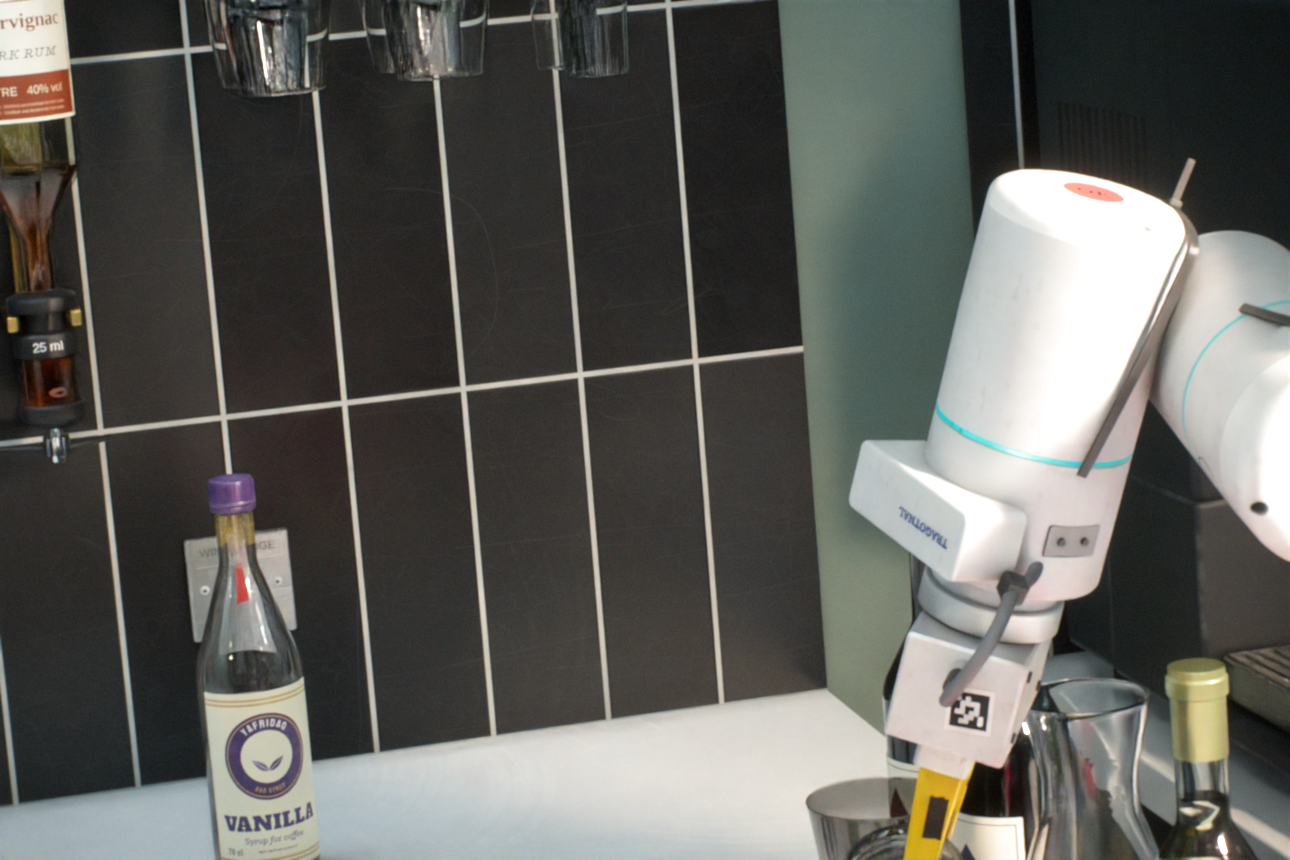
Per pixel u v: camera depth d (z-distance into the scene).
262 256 2.688
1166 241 1.545
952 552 1.558
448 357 2.736
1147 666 2.647
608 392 2.772
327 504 2.729
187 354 2.685
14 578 2.677
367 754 2.766
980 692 1.595
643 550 2.797
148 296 2.671
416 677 2.767
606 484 2.782
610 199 2.749
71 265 2.654
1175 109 2.463
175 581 2.708
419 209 2.713
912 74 2.802
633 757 2.700
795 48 2.775
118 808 2.674
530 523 2.771
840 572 2.848
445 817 2.579
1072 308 1.541
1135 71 2.530
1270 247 1.611
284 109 2.676
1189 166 1.595
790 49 2.774
